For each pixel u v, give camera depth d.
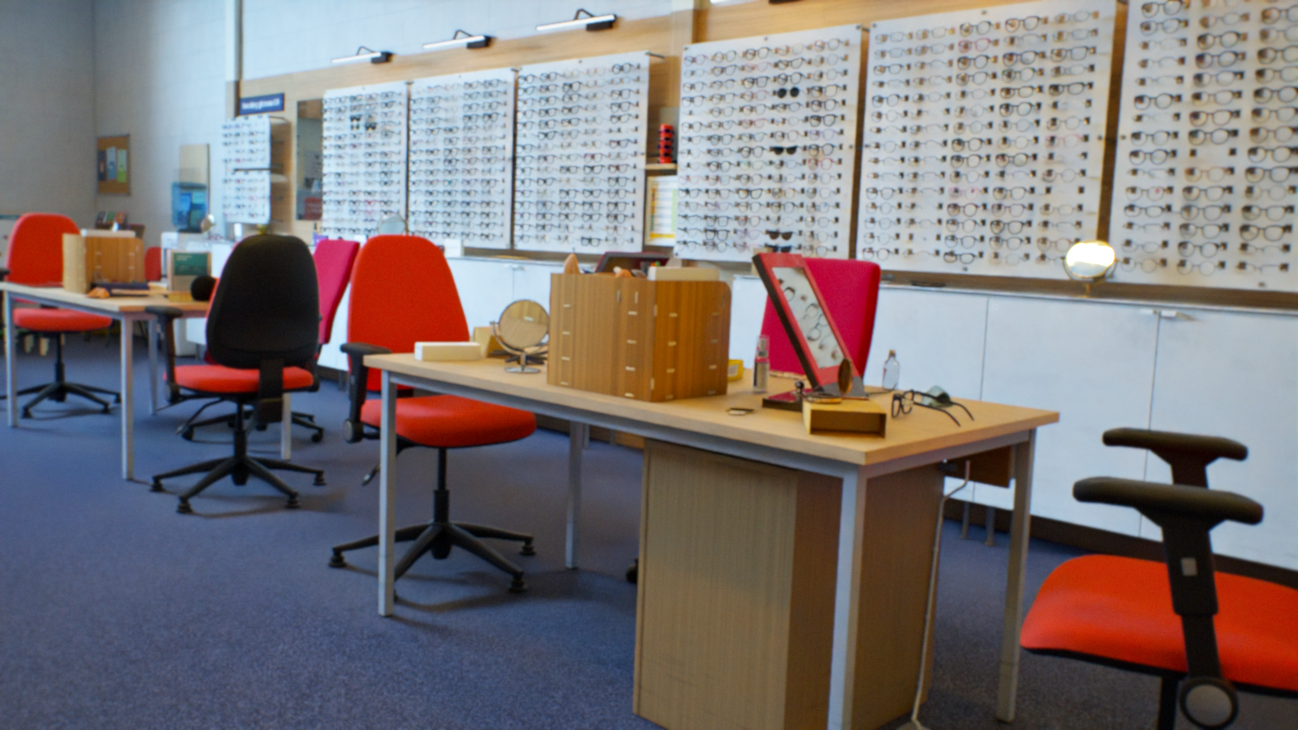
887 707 2.469
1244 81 3.495
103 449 5.073
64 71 10.387
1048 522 4.143
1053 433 3.802
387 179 6.919
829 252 4.627
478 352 2.971
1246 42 3.485
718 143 5.020
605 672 2.706
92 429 5.541
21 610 2.964
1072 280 4.033
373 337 3.467
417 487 4.578
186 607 3.040
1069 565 2.056
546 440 5.755
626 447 5.653
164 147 9.558
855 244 4.676
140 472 4.642
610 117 5.670
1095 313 3.680
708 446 2.166
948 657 2.902
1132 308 3.615
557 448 5.549
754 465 2.190
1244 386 3.373
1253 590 1.895
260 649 2.761
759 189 4.794
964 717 2.530
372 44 7.208
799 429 2.060
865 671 2.382
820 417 2.055
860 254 4.521
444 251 6.737
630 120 5.404
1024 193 3.959
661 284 2.303
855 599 1.959
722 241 5.033
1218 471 3.437
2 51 9.995
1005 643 2.494
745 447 2.100
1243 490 3.390
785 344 3.461
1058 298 3.800
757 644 2.210
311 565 3.464
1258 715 2.610
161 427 5.672
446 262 3.678
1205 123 3.581
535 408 2.530
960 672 2.801
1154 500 1.564
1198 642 1.575
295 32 7.894
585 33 5.769
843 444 1.922
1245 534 3.392
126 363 4.434
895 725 2.472
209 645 2.774
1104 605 1.776
